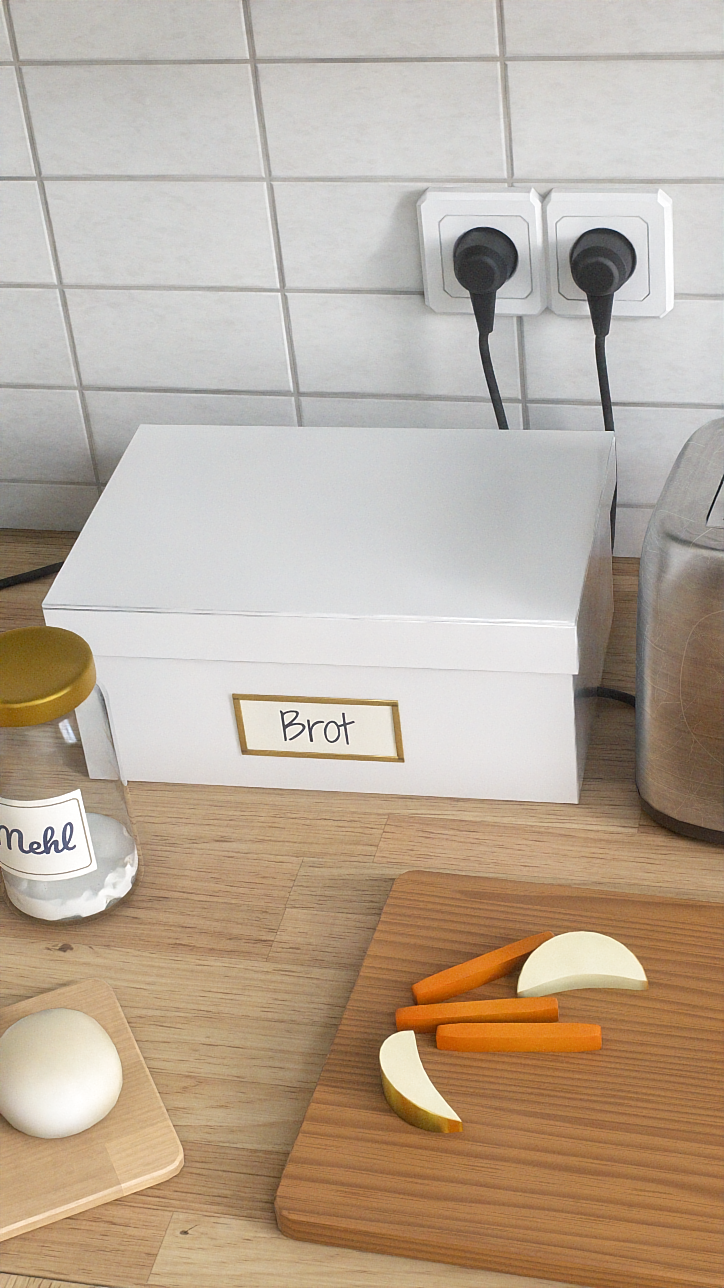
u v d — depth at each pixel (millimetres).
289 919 1184
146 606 1213
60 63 1324
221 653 1220
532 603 1178
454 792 1251
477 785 1245
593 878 1187
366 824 1242
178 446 1355
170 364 1432
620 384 1363
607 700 1314
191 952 1170
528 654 1178
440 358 1383
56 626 1232
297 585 1215
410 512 1265
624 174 1282
